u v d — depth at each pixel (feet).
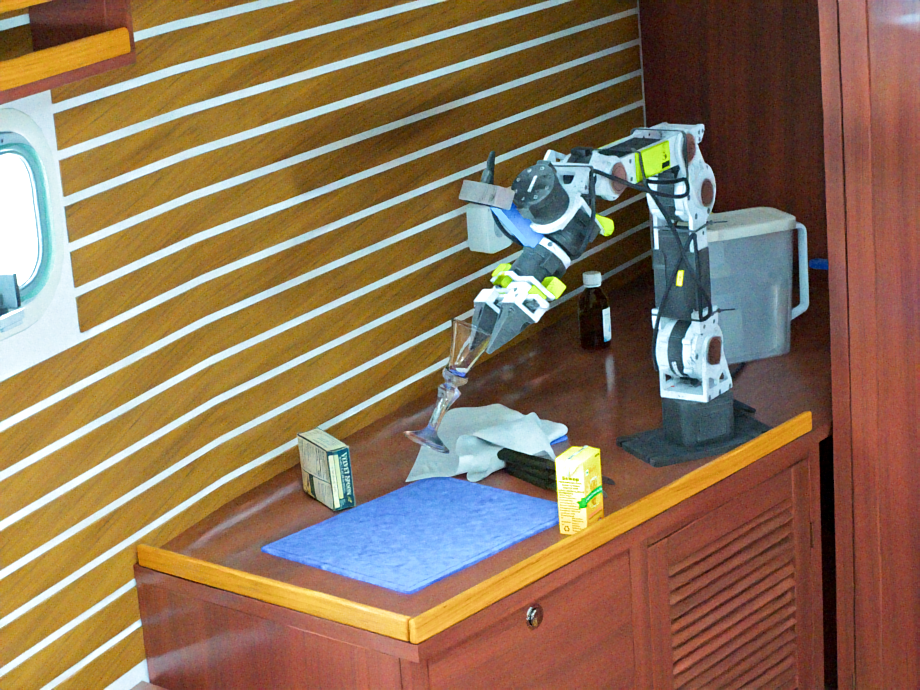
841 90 9.720
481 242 11.400
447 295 11.306
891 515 10.152
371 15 10.500
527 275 8.830
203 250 9.499
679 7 12.775
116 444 8.962
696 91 12.858
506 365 11.581
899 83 9.511
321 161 10.220
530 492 9.616
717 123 12.820
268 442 10.041
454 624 8.244
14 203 8.377
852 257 9.902
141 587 9.124
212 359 9.642
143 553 9.050
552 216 8.756
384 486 9.848
